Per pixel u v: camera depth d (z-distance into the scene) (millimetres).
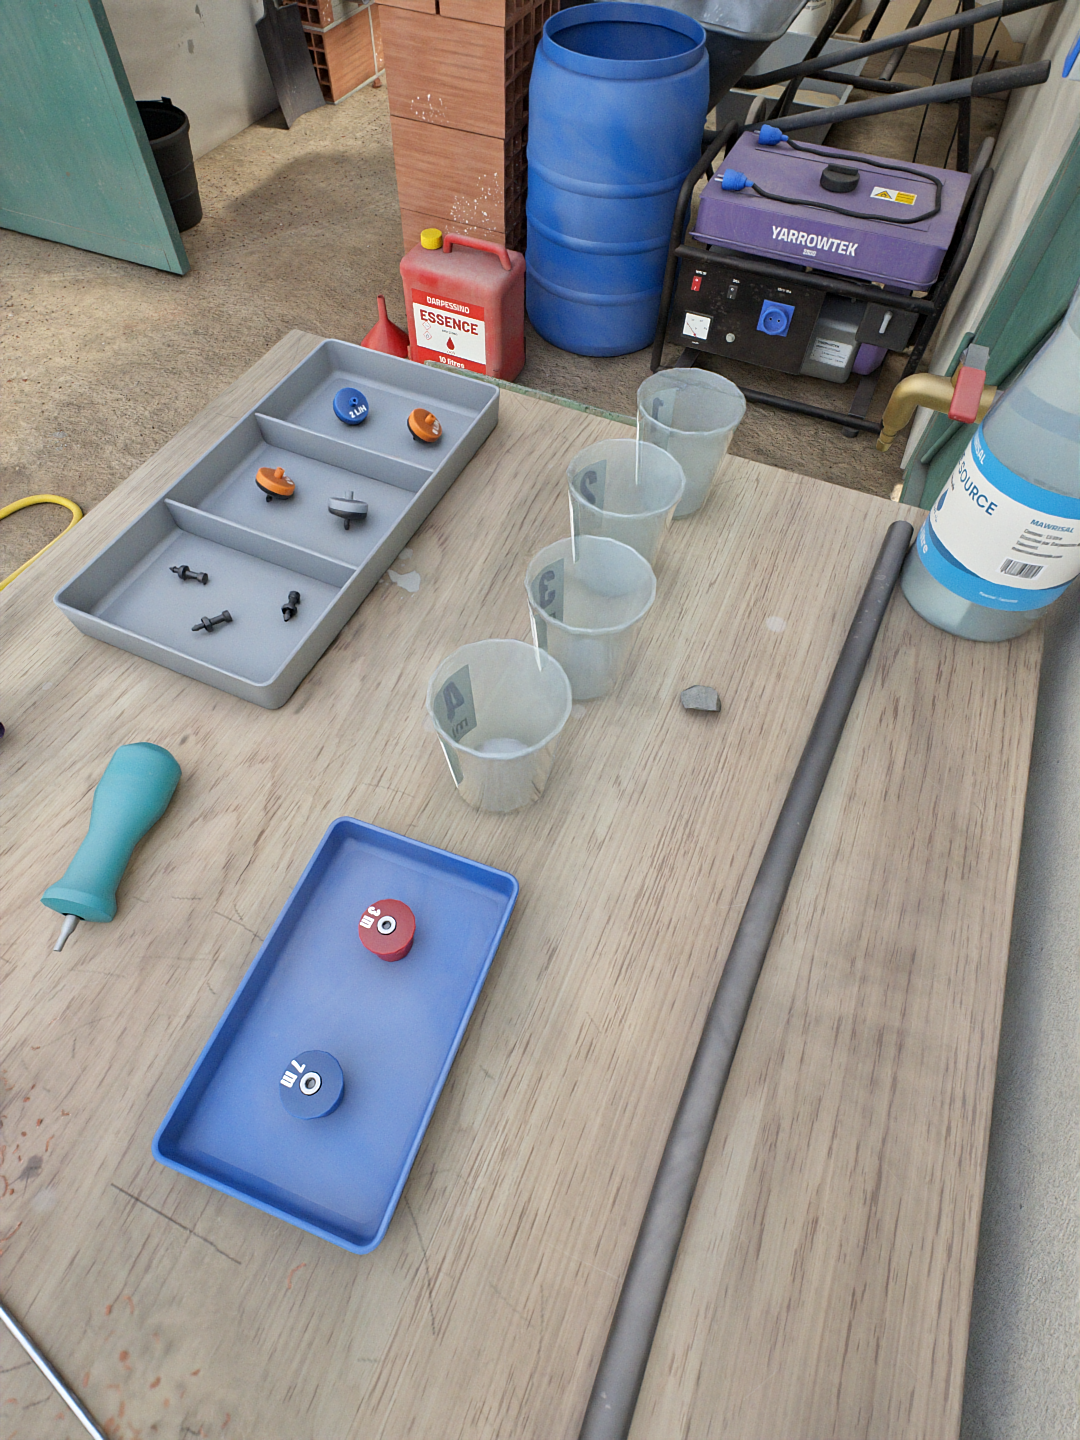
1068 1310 288
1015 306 1452
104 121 1991
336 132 2834
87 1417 284
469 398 596
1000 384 1278
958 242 1887
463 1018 342
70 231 2304
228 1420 286
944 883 403
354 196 2574
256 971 355
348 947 377
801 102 2617
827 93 3028
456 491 561
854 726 455
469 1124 339
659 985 372
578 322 2018
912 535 543
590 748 444
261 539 498
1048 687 516
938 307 1646
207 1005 364
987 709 463
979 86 1701
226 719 451
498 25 1668
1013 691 471
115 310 2185
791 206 1680
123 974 372
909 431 1949
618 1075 351
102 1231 316
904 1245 318
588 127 1672
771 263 1897
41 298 2210
